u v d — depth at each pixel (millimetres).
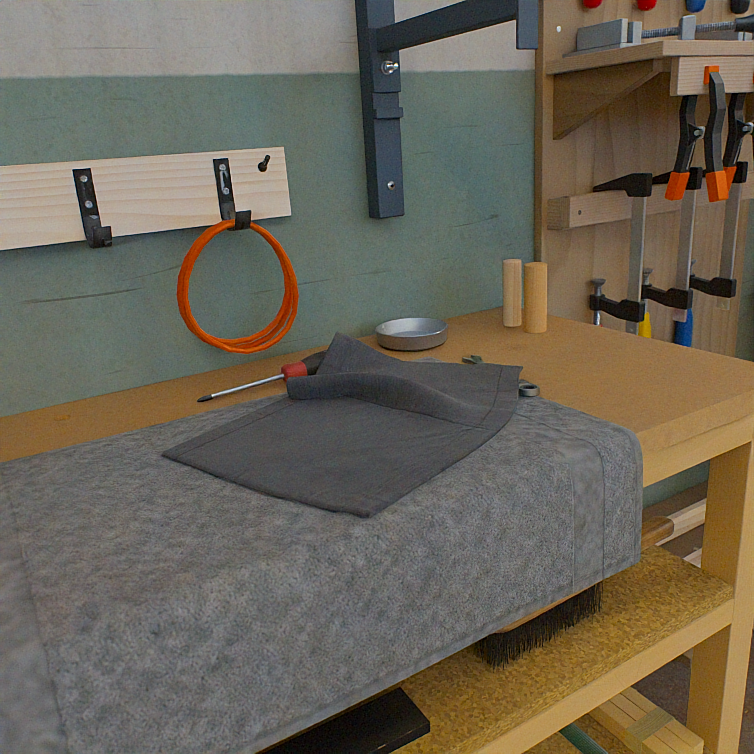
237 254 855
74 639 391
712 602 769
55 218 724
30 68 700
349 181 909
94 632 396
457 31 729
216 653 429
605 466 582
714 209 1279
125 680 401
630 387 718
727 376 729
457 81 957
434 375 768
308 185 881
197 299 842
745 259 1394
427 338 879
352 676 486
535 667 684
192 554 466
